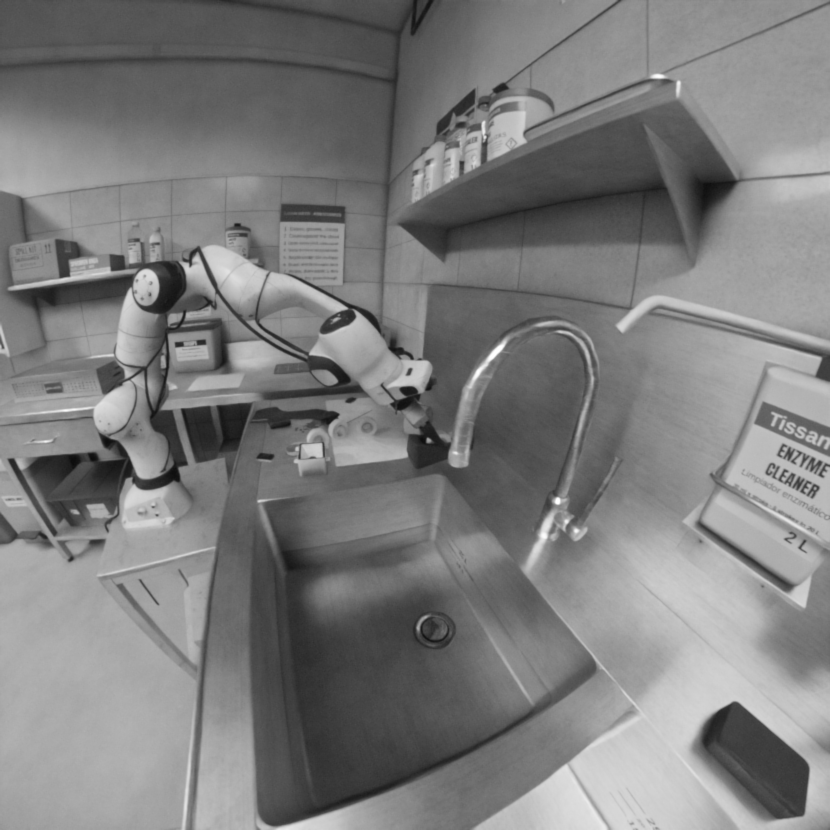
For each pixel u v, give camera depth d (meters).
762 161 0.183
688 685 0.212
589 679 0.251
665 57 0.228
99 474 1.131
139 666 0.669
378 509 0.658
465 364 0.894
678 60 0.216
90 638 0.681
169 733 0.512
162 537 0.577
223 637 0.278
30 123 0.604
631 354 0.403
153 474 0.594
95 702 0.499
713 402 0.288
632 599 0.352
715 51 0.175
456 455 0.337
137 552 0.513
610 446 0.453
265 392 1.096
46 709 0.412
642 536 0.386
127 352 0.480
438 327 1.040
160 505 0.611
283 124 1.145
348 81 1.151
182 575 0.933
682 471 0.330
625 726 0.211
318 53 1.025
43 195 0.763
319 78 1.094
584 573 0.413
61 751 0.343
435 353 1.082
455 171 0.601
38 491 0.900
